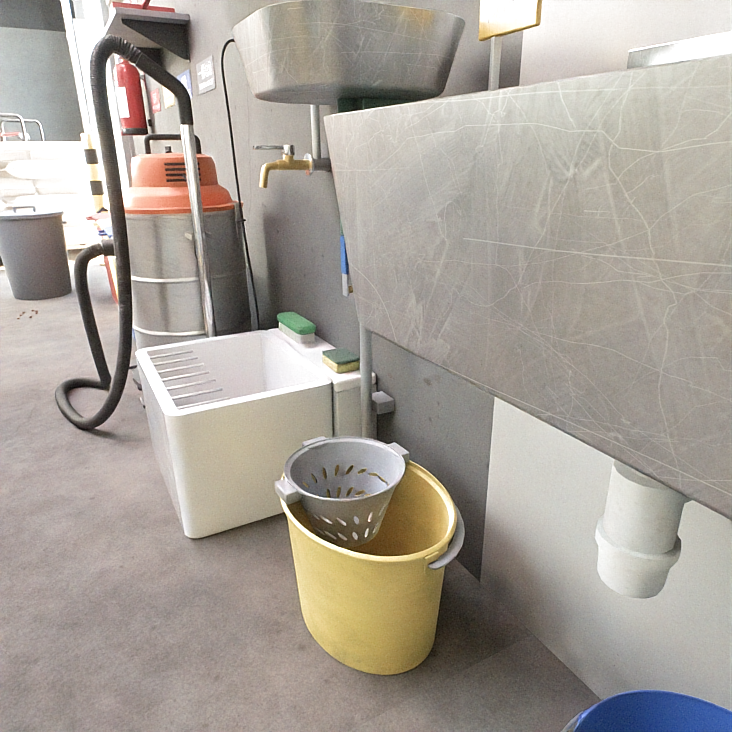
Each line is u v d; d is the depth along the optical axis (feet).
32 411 6.346
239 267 5.944
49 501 4.674
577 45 2.338
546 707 2.890
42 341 8.779
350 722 2.824
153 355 5.104
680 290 0.741
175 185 5.412
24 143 14.369
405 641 2.979
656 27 2.036
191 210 5.144
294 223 5.470
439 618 3.452
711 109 0.644
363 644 2.996
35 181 15.050
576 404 0.972
